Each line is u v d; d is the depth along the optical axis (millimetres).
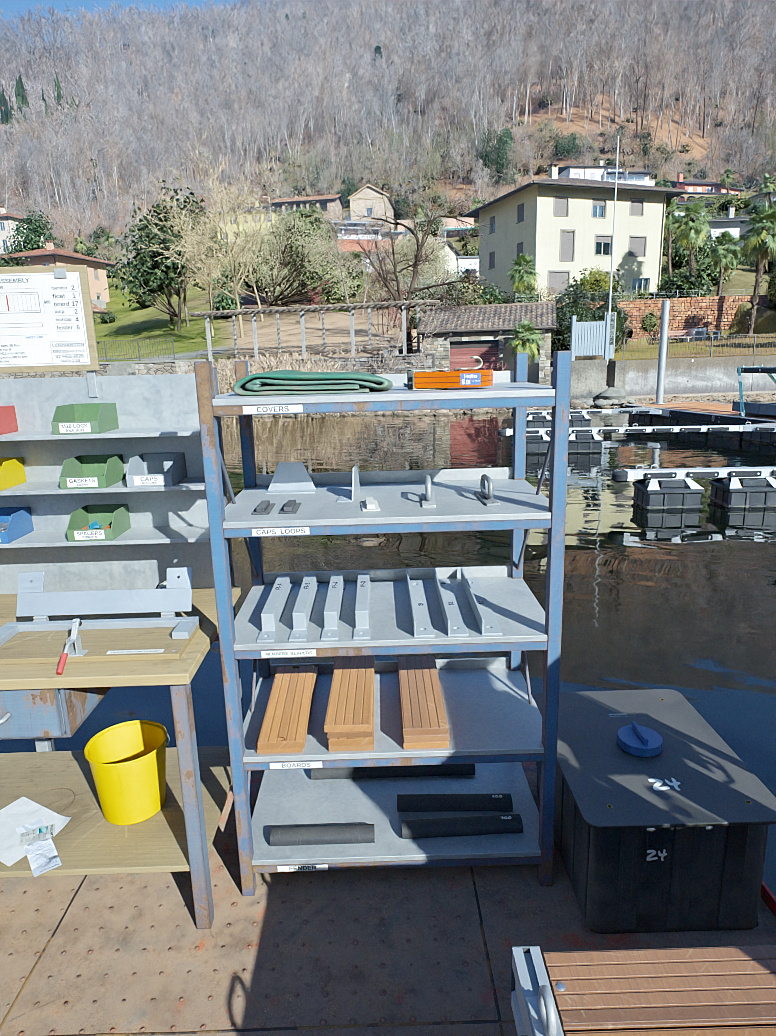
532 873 2164
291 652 1913
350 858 2079
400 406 1755
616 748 2154
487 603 2156
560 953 1196
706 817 1826
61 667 1769
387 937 1940
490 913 2014
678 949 1198
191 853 1923
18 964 1889
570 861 2088
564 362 1731
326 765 2000
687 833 1846
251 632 1993
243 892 2099
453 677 2451
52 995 1793
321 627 2016
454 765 2471
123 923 2016
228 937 1956
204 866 1935
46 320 2188
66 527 2370
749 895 1903
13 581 2415
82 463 2311
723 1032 1051
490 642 1916
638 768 2048
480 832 2150
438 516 1827
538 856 2086
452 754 1999
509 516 1830
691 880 1889
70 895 2129
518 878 2145
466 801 2272
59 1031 1695
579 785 1975
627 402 26798
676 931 1931
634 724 2185
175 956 1899
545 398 1754
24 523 2305
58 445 2302
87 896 2123
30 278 2158
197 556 2401
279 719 2063
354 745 2003
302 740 1946
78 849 2023
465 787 2400
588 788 1960
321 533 1832
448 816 2251
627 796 1920
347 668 2286
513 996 1221
